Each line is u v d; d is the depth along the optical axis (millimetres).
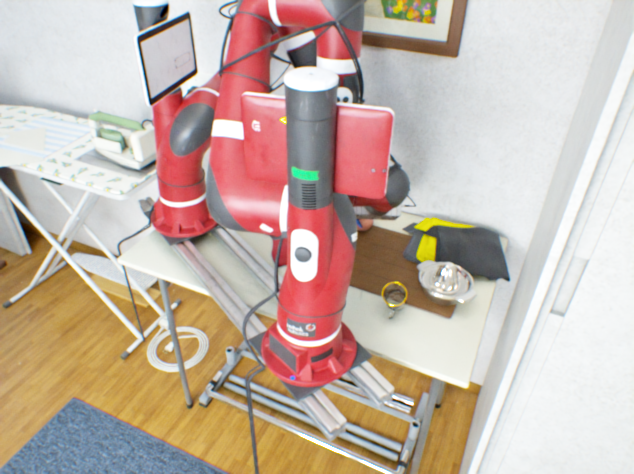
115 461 1735
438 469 1730
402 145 1534
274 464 1737
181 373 1787
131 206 2278
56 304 2348
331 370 1058
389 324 1244
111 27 1771
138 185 1569
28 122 1907
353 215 970
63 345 2151
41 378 2013
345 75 997
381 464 1741
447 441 1814
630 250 827
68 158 1683
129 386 1987
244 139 875
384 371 2060
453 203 1567
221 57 1008
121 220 2369
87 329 2225
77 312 2308
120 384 1994
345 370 1061
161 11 1157
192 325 2251
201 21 1602
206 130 1284
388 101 1477
